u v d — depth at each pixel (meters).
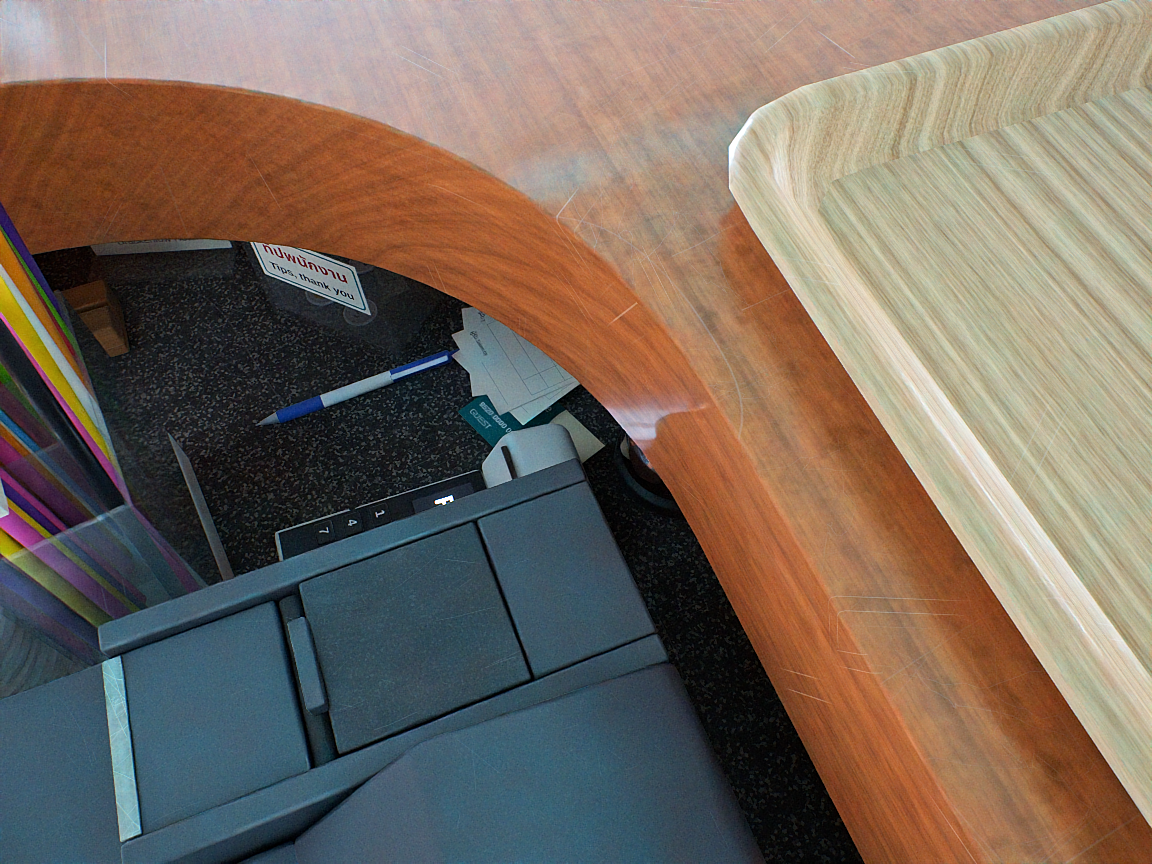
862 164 0.326
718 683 0.503
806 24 0.377
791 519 0.255
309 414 0.608
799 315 0.295
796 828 0.462
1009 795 0.215
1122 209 0.312
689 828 0.295
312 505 0.570
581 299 0.342
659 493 0.544
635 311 0.308
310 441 0.596
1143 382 0.273
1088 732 0.205
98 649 0.464
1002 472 0.258
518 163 0.337
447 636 0.347
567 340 0.375
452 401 0.610
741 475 0.277
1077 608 0.223
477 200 0.351
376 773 0.321
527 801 0.292
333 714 0.333
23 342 0.345
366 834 0.305
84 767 0.355
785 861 0.454
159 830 0.314
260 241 0.441
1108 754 0.201
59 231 0.435
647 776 0.303
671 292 0.301
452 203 0.364
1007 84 0.334
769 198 0.295
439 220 0.379
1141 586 0.239
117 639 0.351
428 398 0.612
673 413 0.319
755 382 0.281
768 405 0.276
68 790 0.350
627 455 0.551
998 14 0.377
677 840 0.292
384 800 0.301
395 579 0.361
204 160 0.402
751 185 0.298
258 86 0.366
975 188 0.319
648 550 0.547
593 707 0.314
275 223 0.428
